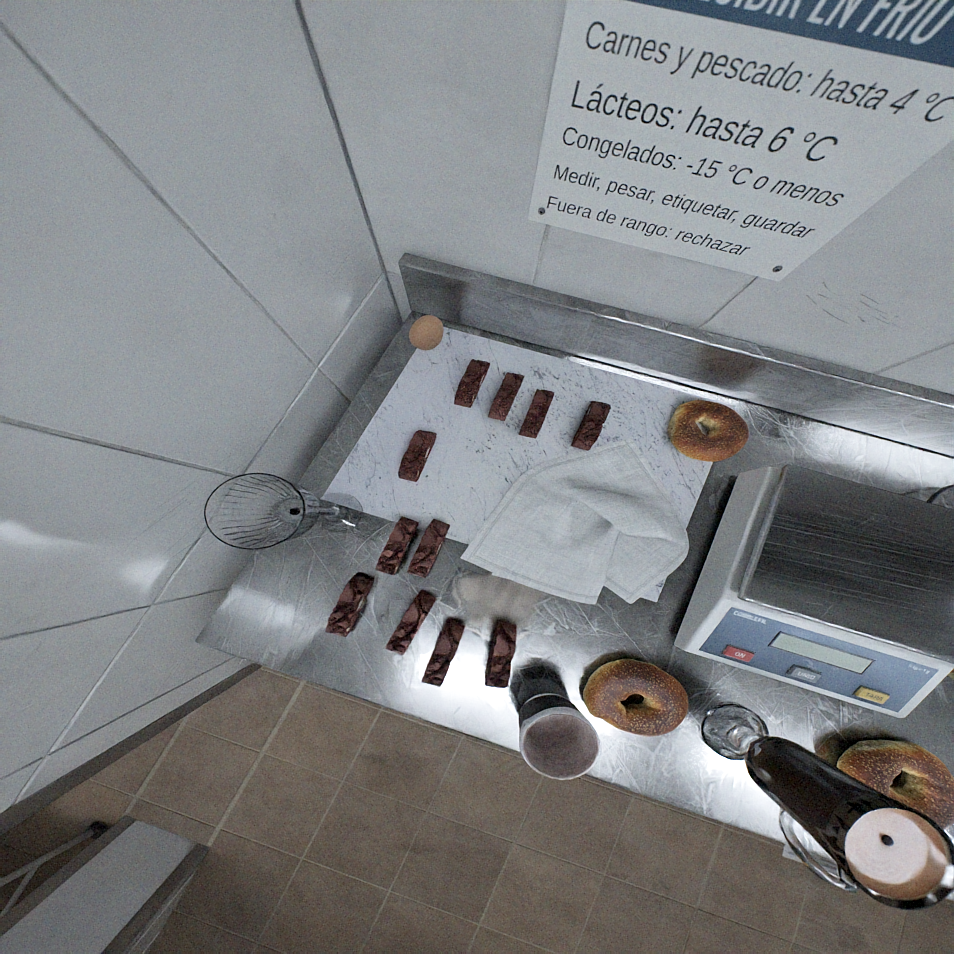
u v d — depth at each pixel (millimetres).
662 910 1052
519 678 387
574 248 337
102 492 262
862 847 238
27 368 192
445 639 368
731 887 1064
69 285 191
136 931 850
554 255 352
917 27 165
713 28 183
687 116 219
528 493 417
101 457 249
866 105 193
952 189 218
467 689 385
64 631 288
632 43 196
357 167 322
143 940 926
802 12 170
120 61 170
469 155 283
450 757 1136
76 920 839
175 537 348
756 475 398
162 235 218
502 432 446
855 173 221
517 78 227
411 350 474
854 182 226
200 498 354
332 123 286
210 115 211
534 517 405
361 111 274
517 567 409
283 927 1040
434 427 447
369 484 431
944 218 232
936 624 331
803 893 1062
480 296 413
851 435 450
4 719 278
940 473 439
